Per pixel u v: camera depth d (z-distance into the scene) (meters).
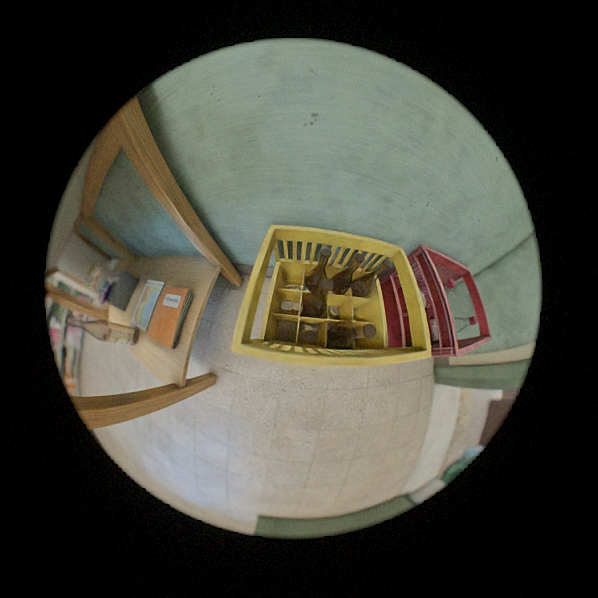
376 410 0.313
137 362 0.333
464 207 0.086
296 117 0.080
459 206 0.094
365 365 0.143
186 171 0.144
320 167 0.154
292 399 0.361
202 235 0.277
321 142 0.113
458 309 0.296
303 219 0.272
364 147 0.103
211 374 0.376
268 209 0.254
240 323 0.172
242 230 0.326
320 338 0.402
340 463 0.198
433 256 0.223
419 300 0.188
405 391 0.330
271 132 0.103
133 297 0.325
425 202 0.139
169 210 0.169
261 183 0.194
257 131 0.100
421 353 0.140
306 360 0.150
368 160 0.121
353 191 0.182
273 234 0.273
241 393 0.363
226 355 0.430
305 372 0.410
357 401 0.344
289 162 0.152
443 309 0.149
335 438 0.271
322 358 0.151
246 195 0.220
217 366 0.405
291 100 0.055
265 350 0.156
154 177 0.091
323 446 0.255
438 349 0.140
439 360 0.336
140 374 0.306
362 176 0.150
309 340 0.467
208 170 0.155
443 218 0.142
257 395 0.364
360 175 0.150
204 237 0.287
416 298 0.195
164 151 0.082
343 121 0.075
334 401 0.352
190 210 0.211
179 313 0.277
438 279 0.168
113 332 0.142
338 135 0.097
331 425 0.303
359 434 0.267
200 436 0.234
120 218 0.189
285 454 0.238
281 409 0.341
